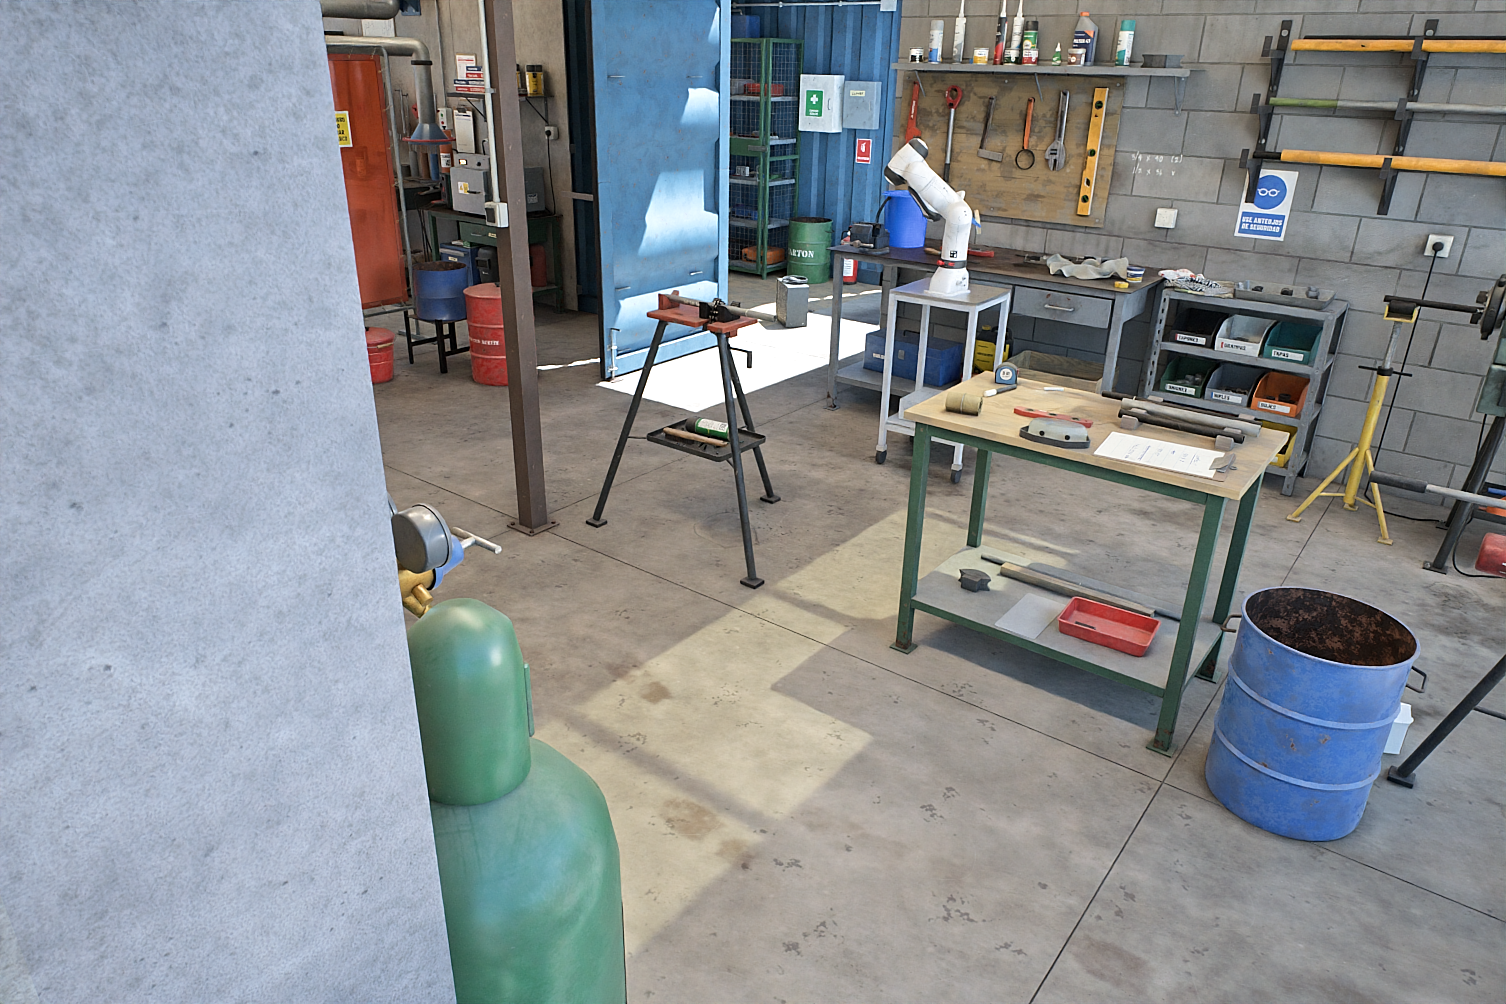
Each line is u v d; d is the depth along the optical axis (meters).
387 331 5.838
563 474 4.623
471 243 7.327
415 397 5.617
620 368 6.041
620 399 5.659
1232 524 4.264
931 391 4.846
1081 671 3.199
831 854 2.436
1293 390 4.671
